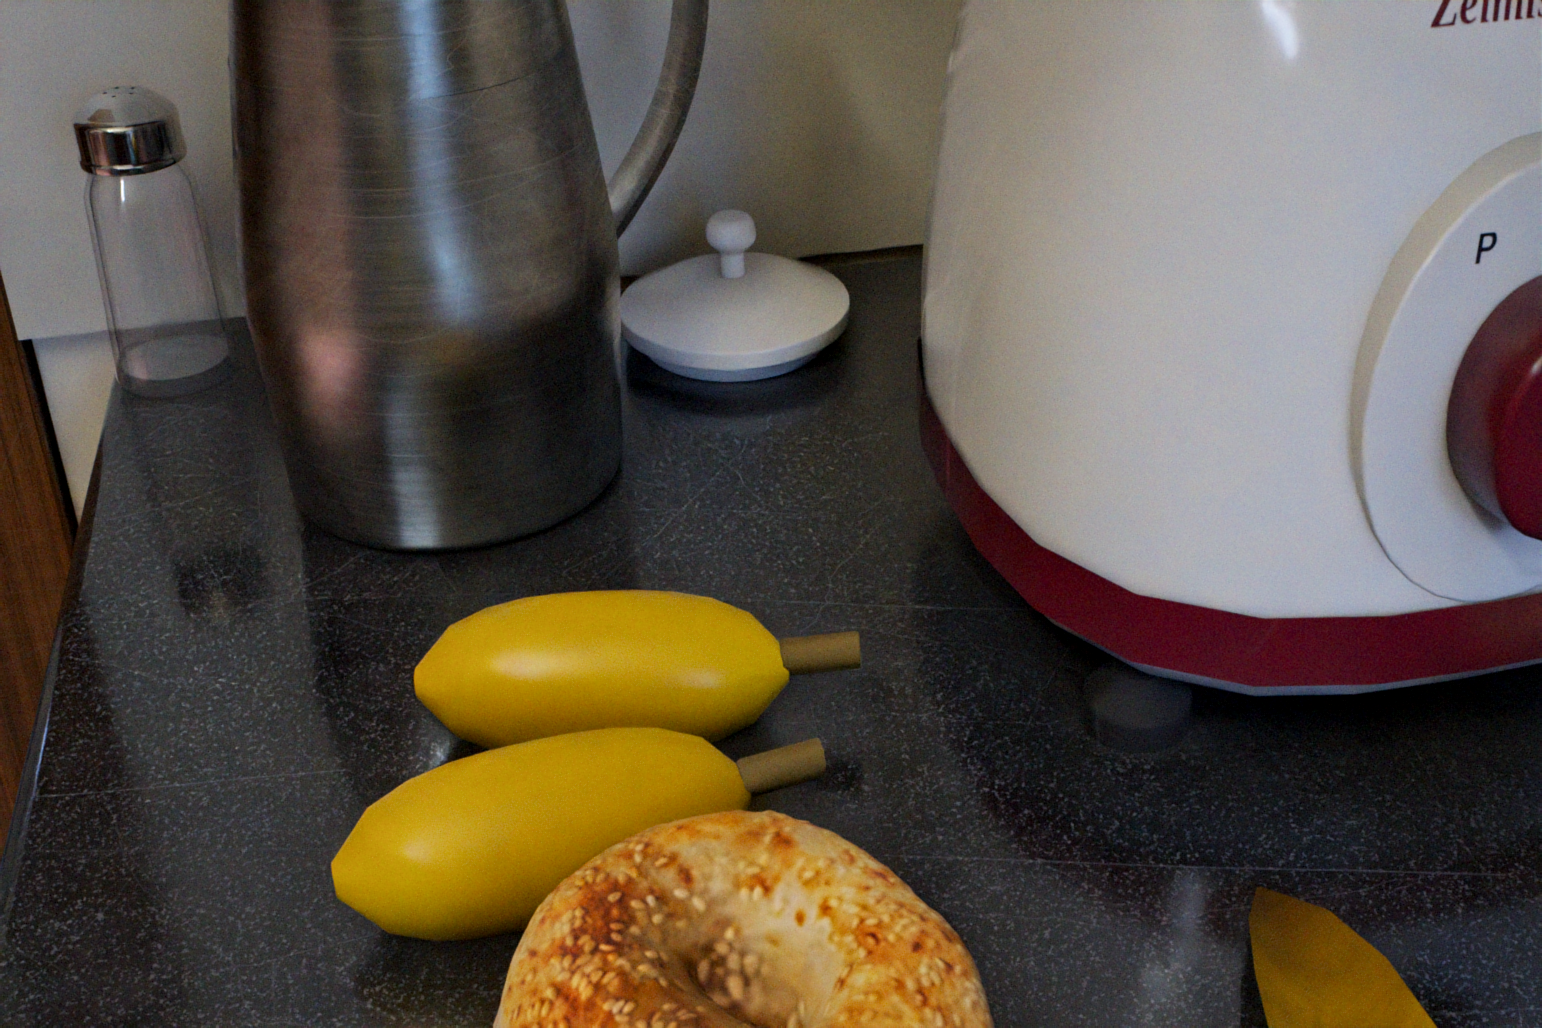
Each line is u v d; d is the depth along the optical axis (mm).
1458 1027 348
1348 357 361
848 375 578
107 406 570
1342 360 361
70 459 633
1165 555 388
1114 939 368
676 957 315
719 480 523
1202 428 372
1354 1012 340
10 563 637
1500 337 350
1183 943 367
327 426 472
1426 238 348
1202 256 361
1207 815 400
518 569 484
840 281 605
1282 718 428
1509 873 383
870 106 635
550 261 465
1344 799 404
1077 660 448
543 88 453
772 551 491
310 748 421
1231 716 429
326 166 439
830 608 468
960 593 474
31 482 625
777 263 598
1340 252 354
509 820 356
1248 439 370
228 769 415
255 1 432
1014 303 403
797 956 319
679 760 370
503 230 453
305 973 361
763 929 321
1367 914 373
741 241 576
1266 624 386
